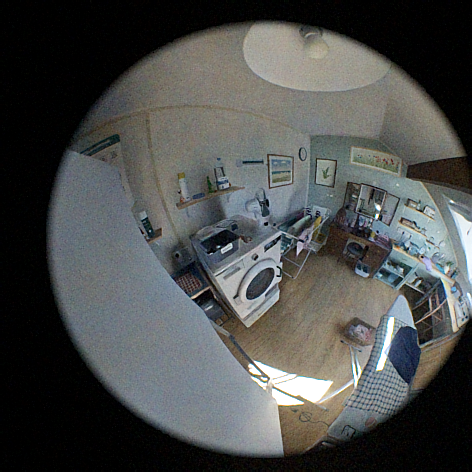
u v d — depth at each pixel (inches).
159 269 13.75
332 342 38.54
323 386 21.37
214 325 29.93
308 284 70.39
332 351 34.72
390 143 27.68
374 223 61.98
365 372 9.46
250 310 43.57
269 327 50.02
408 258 38.72
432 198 22.12
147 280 8.51
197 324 15.30
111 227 4.75
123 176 14.93
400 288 49.48
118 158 11.38
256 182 52.32
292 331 47.21
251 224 40.03
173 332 7.30
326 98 18.46
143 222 21.38
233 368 11.90
